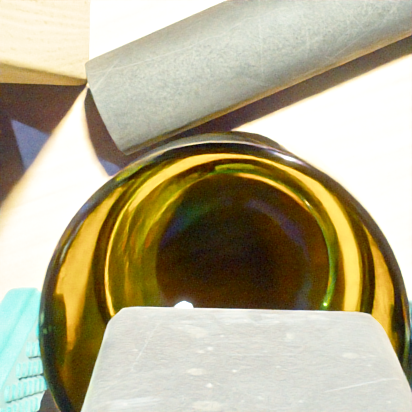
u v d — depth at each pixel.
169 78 0.214
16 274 0.254
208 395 0.074
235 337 0.085
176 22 0.222
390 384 0.076
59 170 0.250
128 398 0.073
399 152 0.242
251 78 0.216
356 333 0.086
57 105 0.248
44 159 0.250
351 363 0.080
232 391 0.075
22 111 0.249
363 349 0.083
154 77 0.215
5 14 0.164
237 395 0.074
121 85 0.215
